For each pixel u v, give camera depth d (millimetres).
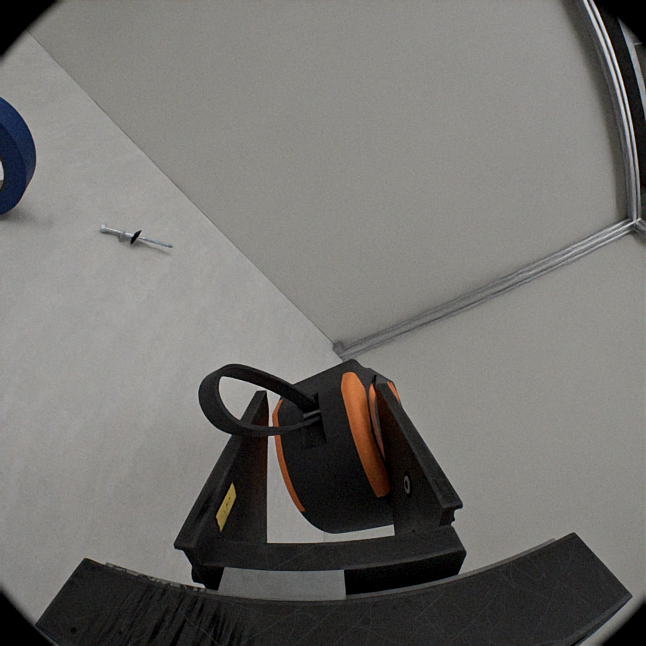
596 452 188
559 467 210
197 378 293
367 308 501
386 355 511
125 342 235
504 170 296
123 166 287
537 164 276
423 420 372
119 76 232
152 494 195
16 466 108
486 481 258
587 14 99
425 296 466
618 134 199
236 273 417
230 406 315
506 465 254
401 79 242
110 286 238
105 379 204
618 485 150
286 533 290
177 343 288
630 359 208
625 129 180
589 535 142
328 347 556
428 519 51
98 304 221
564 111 213
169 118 289
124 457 190
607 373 224
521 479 232
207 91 265
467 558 209
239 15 192
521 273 393
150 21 181
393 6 177
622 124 179
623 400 193
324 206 377
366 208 372
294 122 296
